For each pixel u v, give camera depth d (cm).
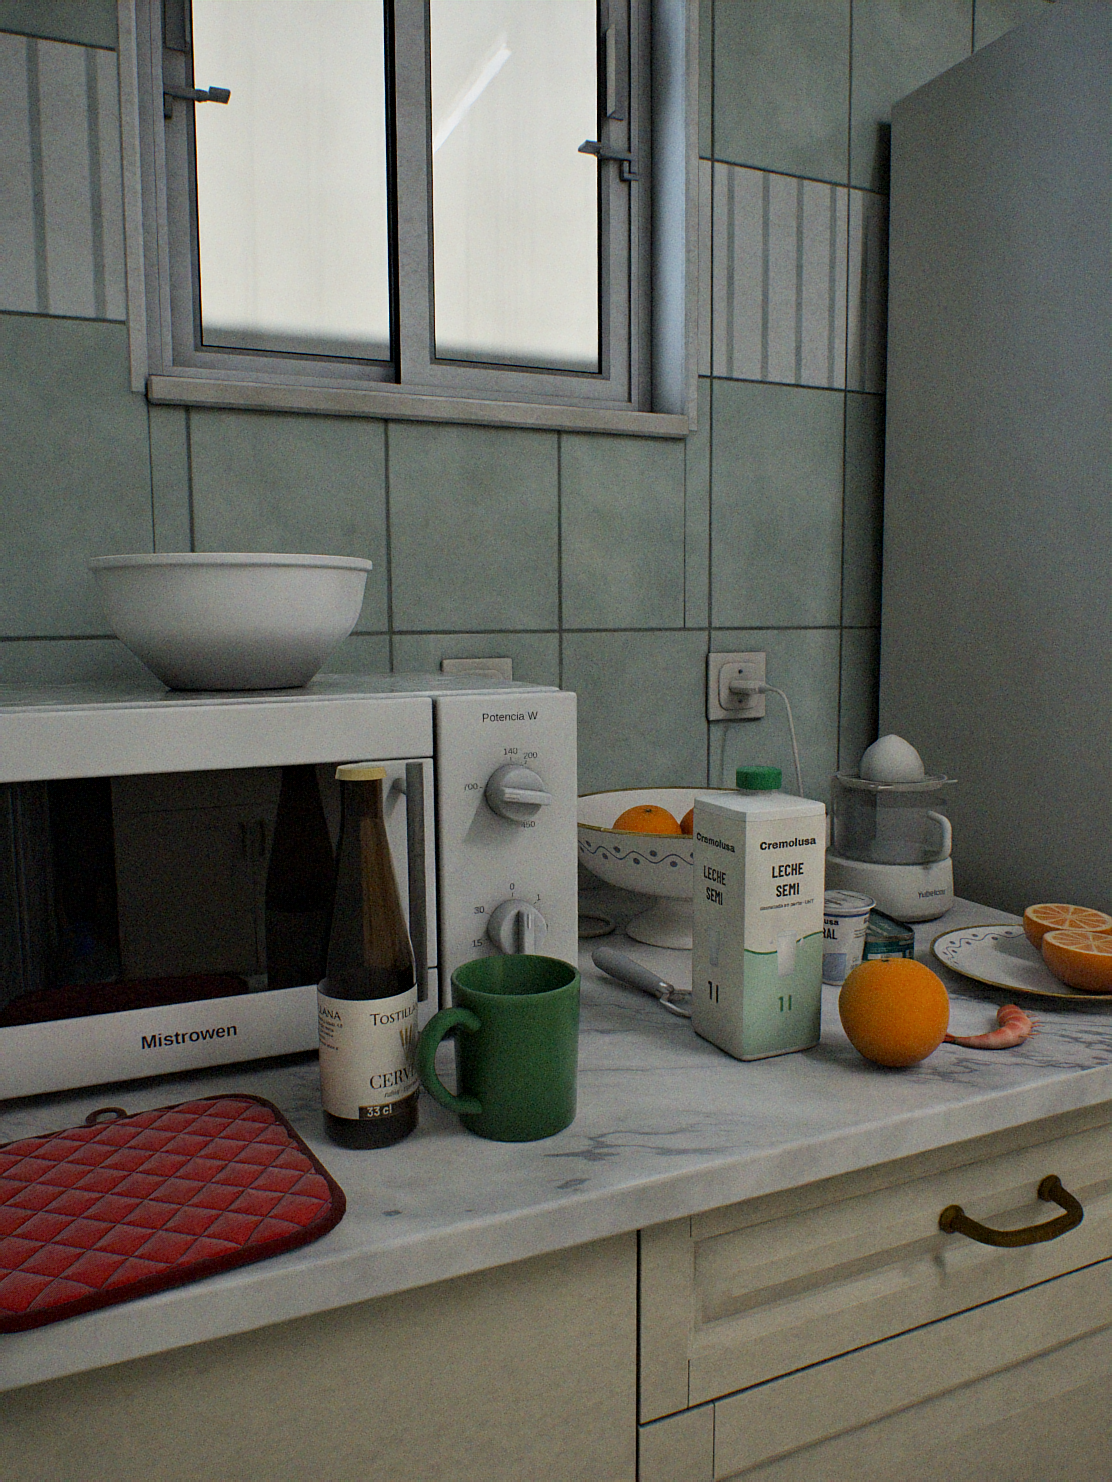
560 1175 60.3
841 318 133.0
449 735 76.2
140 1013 69.6
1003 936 100.4
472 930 78.4
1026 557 115.3
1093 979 84.5
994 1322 77.4
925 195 125.8
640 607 125.7
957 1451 77.5
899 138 129.2
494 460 116.7
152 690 82.6
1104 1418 84.0
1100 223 104.5
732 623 130.9
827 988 90.3
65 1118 67.4
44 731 65.6
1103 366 105.2
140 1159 59.9
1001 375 117.0
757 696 131.9
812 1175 64.4
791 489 132.5
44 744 65.7
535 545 119.6
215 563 74.6
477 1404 60.7
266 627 77.6
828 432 133.9
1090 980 84.7
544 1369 62.3
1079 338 107.6
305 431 108.3
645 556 125.3
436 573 115.3
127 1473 53.0
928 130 124.7
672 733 129.1
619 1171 60.6
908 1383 74.5
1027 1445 80.6
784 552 133.0
